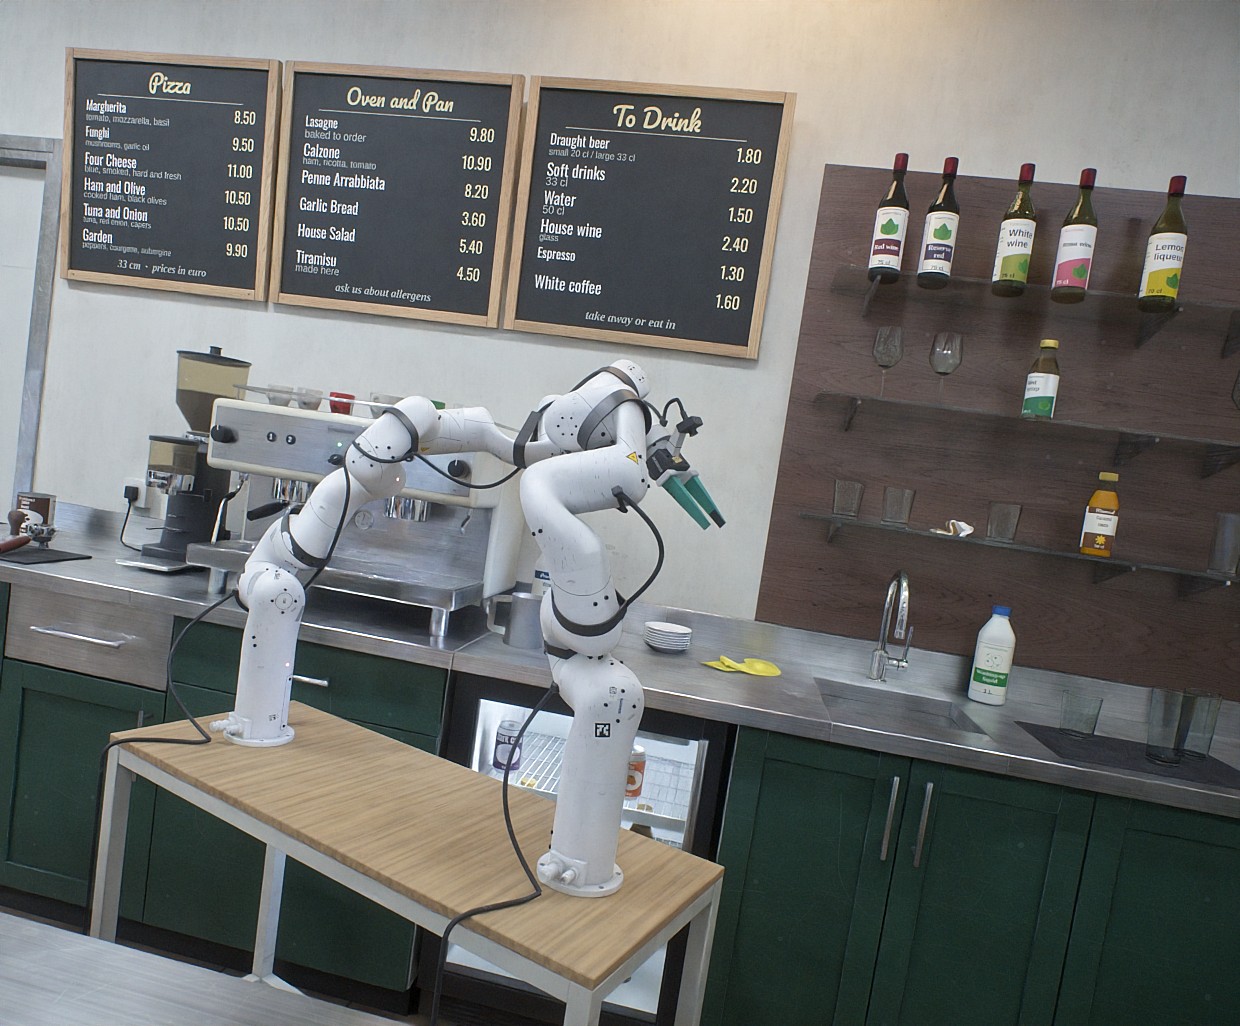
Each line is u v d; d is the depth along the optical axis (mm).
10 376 2766
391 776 1472
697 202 2250
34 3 2639
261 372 2549
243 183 2481
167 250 2557
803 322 2247
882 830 1695
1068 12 2129
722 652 2267
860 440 2233
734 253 2250
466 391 2440
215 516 2357
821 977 1734
